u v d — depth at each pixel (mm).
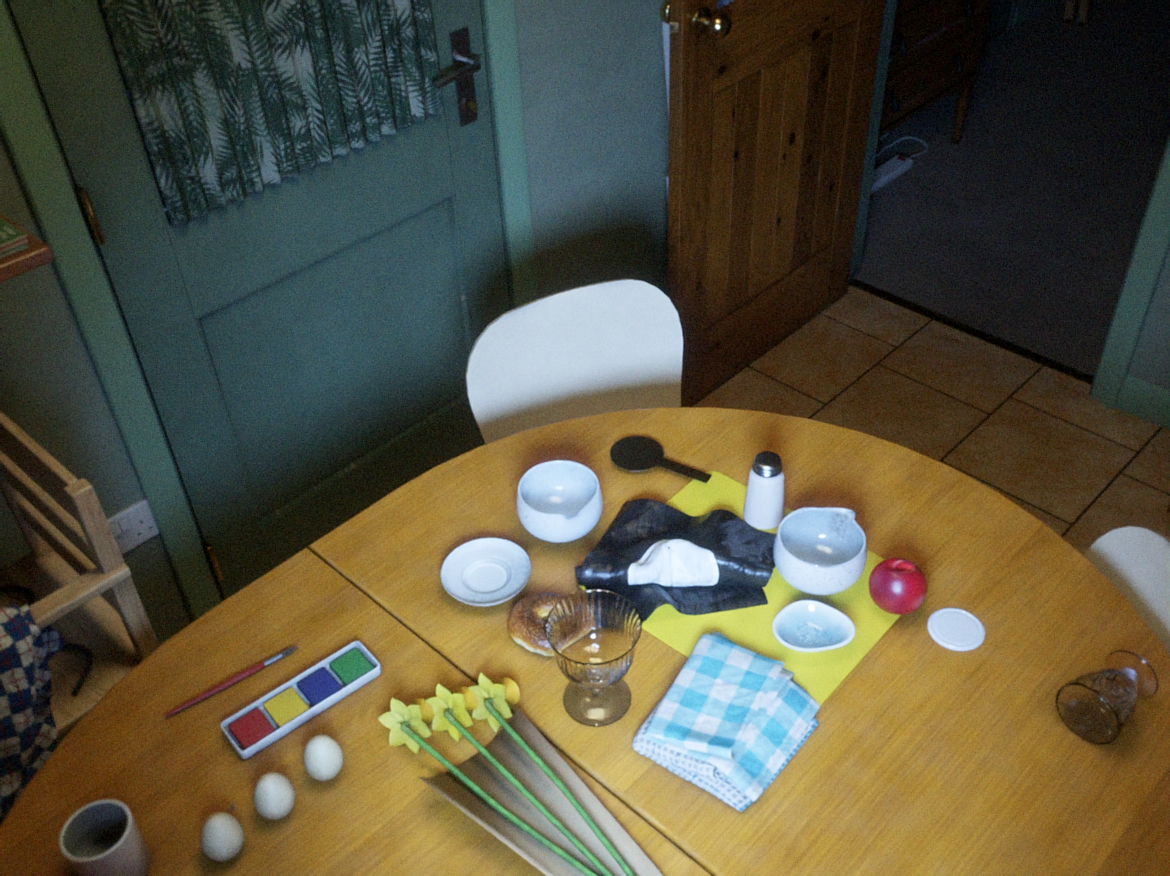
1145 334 2811
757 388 3066
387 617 1522
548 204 2624
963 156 4005
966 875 1227
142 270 1956
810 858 1245
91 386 1979
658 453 1741
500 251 2575
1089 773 1315
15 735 1511
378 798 1318
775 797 1302
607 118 2647
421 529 1645
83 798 1334
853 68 2878
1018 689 1404
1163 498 2702
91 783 1348
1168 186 2589
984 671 1425
